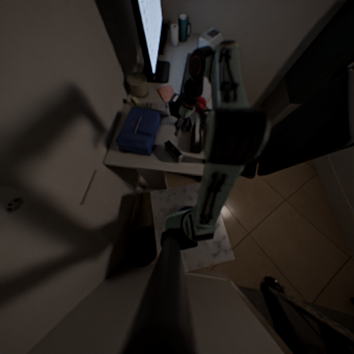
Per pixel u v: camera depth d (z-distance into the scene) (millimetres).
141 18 470
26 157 317
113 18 594
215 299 704
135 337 72
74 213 470
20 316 377
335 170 1286
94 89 499
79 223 501
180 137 654
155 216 634
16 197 304
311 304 1016
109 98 593
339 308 1021
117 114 671
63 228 436
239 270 1061
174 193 679
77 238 503
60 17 381
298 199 1297
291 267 1086
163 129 671
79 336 455
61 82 380
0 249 306
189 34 928
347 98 541
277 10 952
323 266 1102
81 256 542
